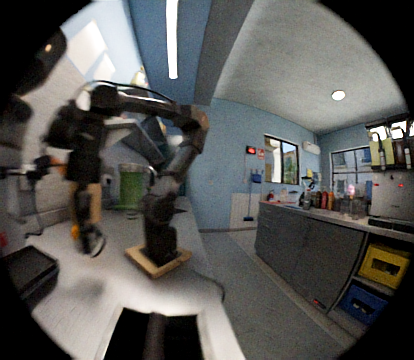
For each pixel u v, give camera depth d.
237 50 1.205
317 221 0.759
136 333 0.153
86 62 0.220
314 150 3.140
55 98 0.167
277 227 1.285
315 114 2.351
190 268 0.227
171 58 0.765
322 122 2.565
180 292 0.169
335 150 2.822
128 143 0.984
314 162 3.376
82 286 0.103
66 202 0.347
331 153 3.076
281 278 1.058
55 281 0.071
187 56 0.793
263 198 2.956
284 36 0.677
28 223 0.116
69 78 0.184
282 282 0.985
